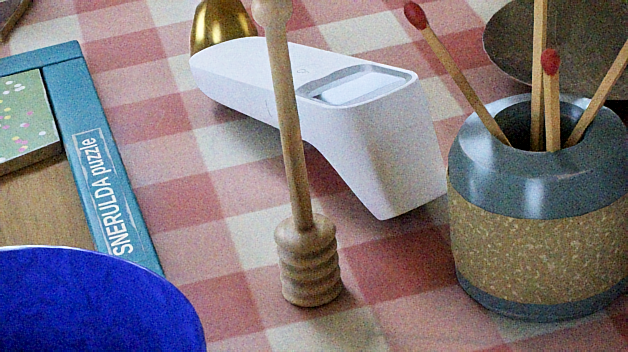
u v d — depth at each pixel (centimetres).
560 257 41.5
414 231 48.6
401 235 48.5
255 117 53.9
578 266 41.7
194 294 47.4
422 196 47.7
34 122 57.4
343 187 51.6
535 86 43.4
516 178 40.8
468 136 42.9
